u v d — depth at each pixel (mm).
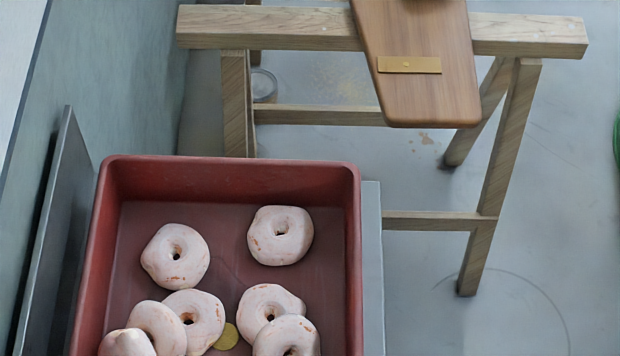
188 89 2257
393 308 1931
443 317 1923
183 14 1436
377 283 1084
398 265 1992
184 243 1062
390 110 1305
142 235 1103
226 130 1572
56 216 973
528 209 2088
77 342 913
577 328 1917
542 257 2016
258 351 964
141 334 950
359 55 2342
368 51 1371
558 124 2237
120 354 943
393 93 1323
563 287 1974
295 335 968
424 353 1874
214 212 1126
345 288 1068
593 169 2162
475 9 2458
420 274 1981
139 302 1051
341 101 2252
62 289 1008
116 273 1072
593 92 2303
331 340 1033
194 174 1068
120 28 1398
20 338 859
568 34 1444
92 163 1239
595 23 2450
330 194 1106
